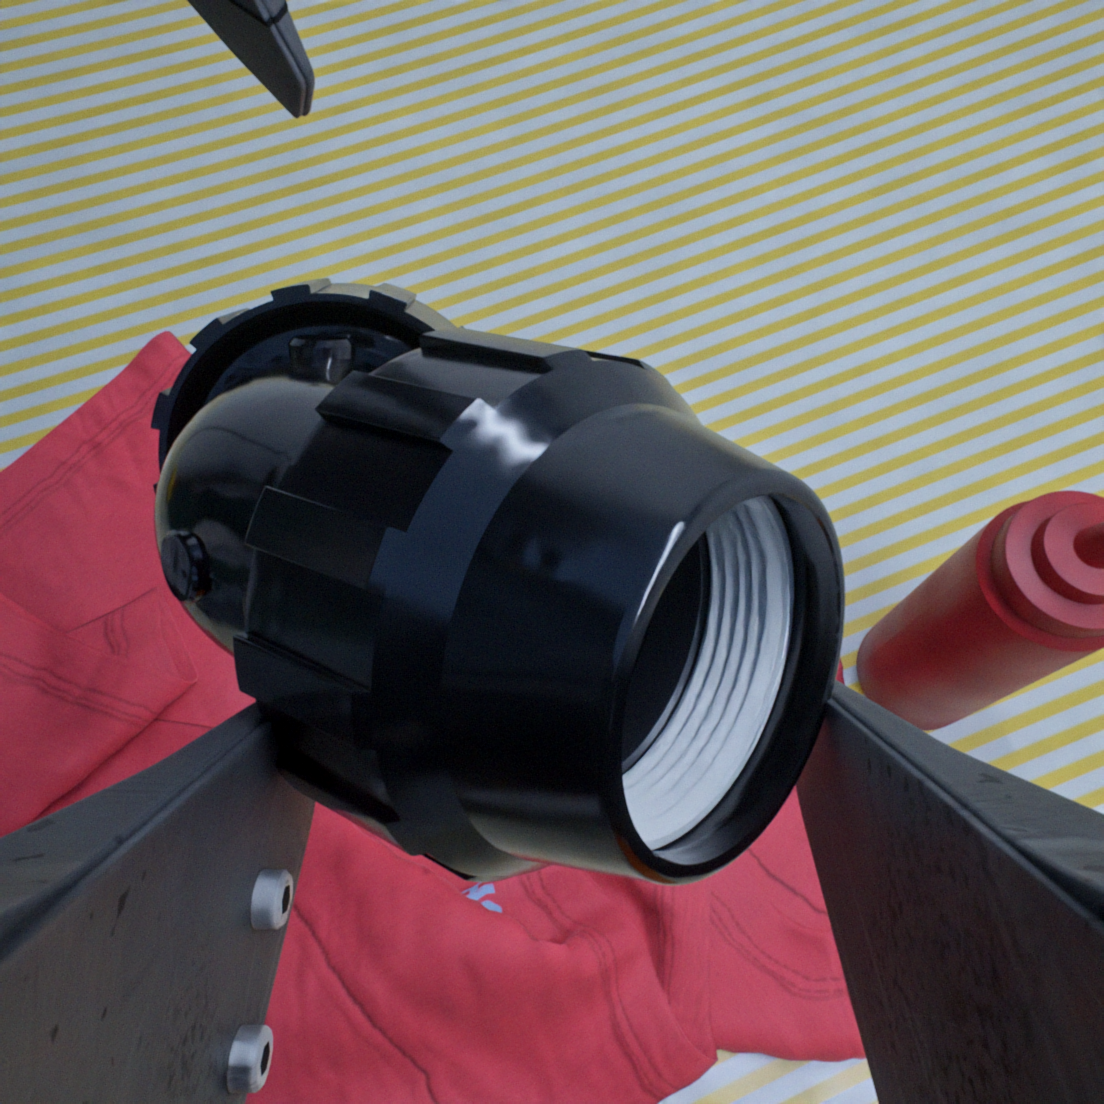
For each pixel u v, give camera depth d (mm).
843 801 125
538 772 103
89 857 85
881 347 593
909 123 644
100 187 611
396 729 107
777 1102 467
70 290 588
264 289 593
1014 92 653
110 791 100
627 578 99
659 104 644
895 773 107
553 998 454
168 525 148
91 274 592
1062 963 78
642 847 106
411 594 105
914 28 667
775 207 622
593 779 100
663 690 141
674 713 139
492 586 103
